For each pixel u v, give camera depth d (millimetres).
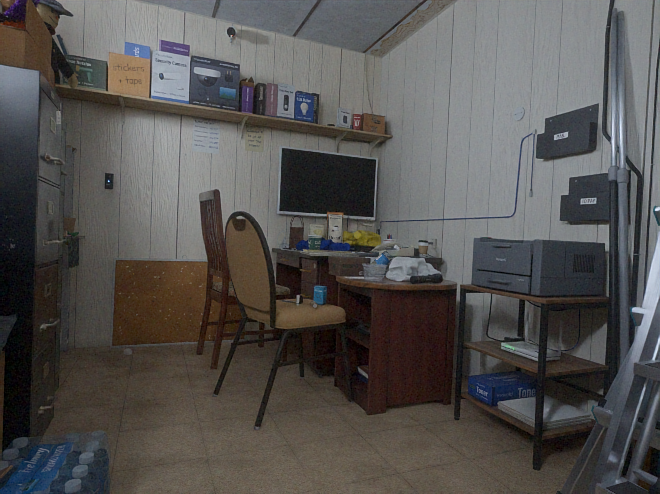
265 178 3264
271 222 3295
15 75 1374
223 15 3022
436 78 2889
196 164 3067
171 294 3002
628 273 1681
